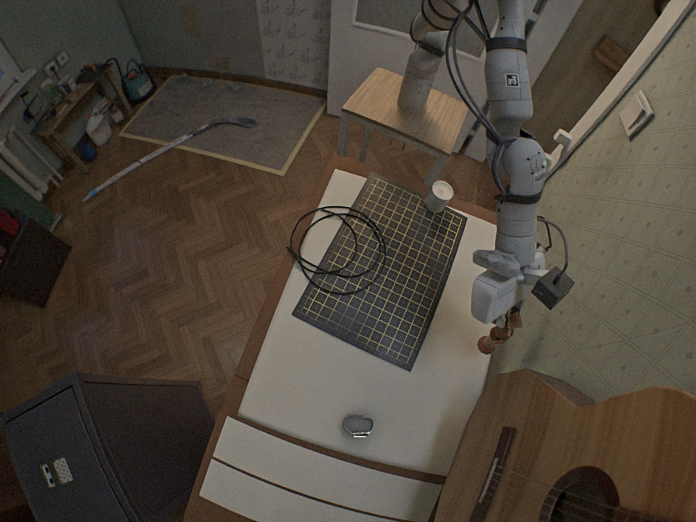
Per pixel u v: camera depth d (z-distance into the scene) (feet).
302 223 2.569
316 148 6.083
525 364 1.935
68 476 1.475
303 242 2.512
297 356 2.215
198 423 3.576
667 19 0.694
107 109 5.775
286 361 2.197
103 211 5.347
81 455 1.549
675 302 0.809
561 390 1.075
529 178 1.267
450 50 4.093
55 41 3.534
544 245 2.199
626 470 0.521
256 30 5.200
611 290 1.286
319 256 2.481
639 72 1.098
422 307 2.387
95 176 5.637
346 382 2.174
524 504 0.868
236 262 5.173
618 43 2.695
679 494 0.303
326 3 4.298
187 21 5.118
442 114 3.013
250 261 5.195
